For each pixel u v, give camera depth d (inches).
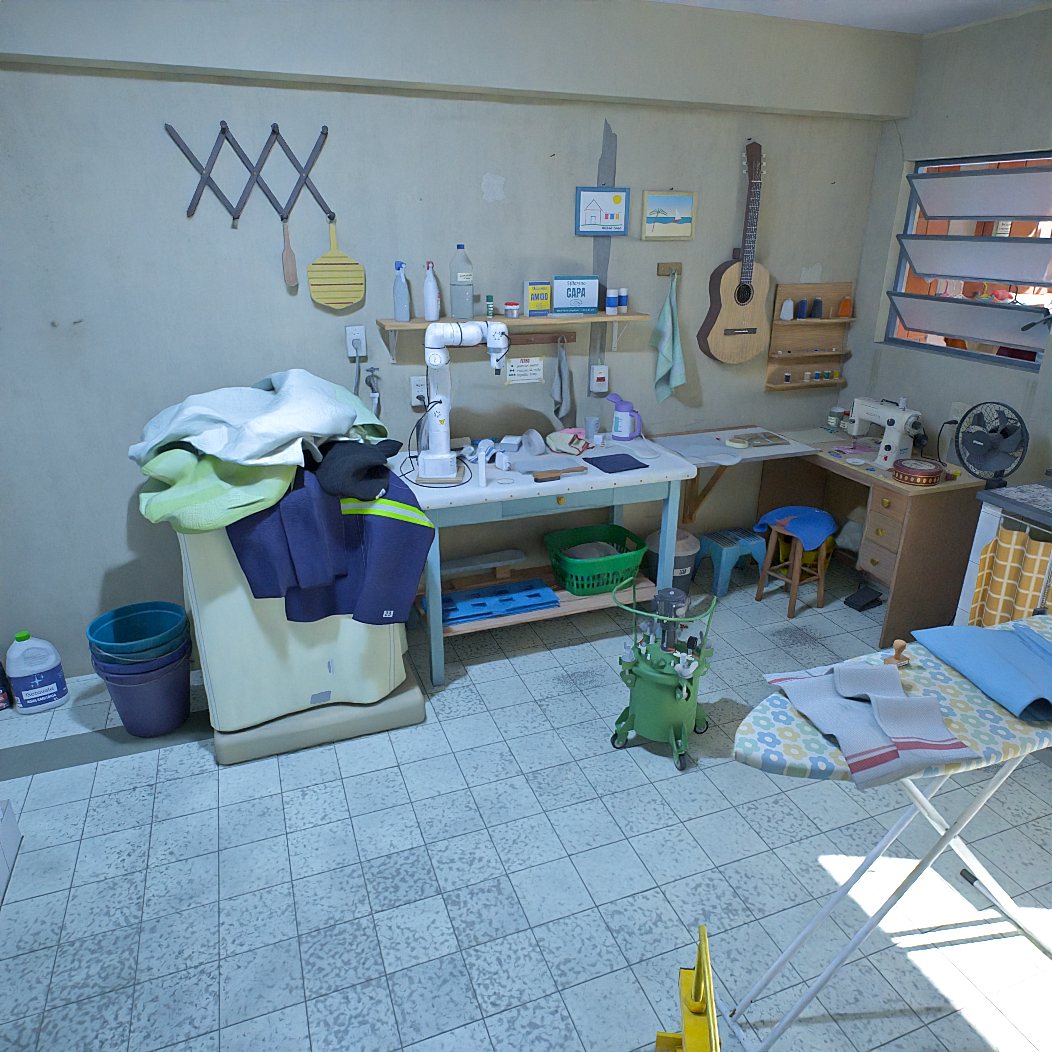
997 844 93.26
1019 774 105.17
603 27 113.51
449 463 115.57
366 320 122.31
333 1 100.35
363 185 115.19
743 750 55.51
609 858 90.68
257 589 97.79
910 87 135.58
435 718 115.86
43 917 82.38
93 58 93.56
